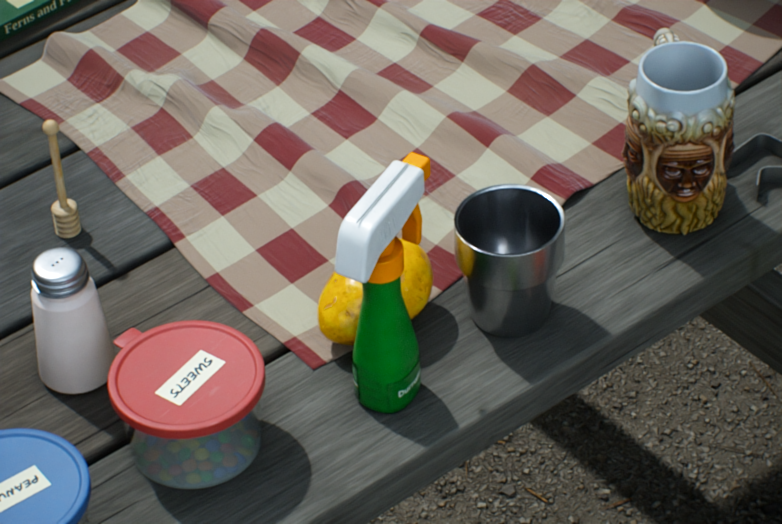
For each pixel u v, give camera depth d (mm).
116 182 1779
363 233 1451
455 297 1661
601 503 2494
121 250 1719
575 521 2472
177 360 1529
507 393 1583
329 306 1597
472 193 1607
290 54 1870
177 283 1687
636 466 2529
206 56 1901
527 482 2523
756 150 1774
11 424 1583
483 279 1577
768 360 2197
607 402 2612
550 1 1932
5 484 1449
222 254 1708
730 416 2585
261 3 1956
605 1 1925
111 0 1974
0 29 1925
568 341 1620
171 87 1840
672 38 1680
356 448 1550
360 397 1574
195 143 1812
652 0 1932
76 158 1807
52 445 1474
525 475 2531
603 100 1824
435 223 1724
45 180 1787
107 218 1748
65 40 1892
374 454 1545
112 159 1801
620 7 1919
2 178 1793
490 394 1583
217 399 1499
